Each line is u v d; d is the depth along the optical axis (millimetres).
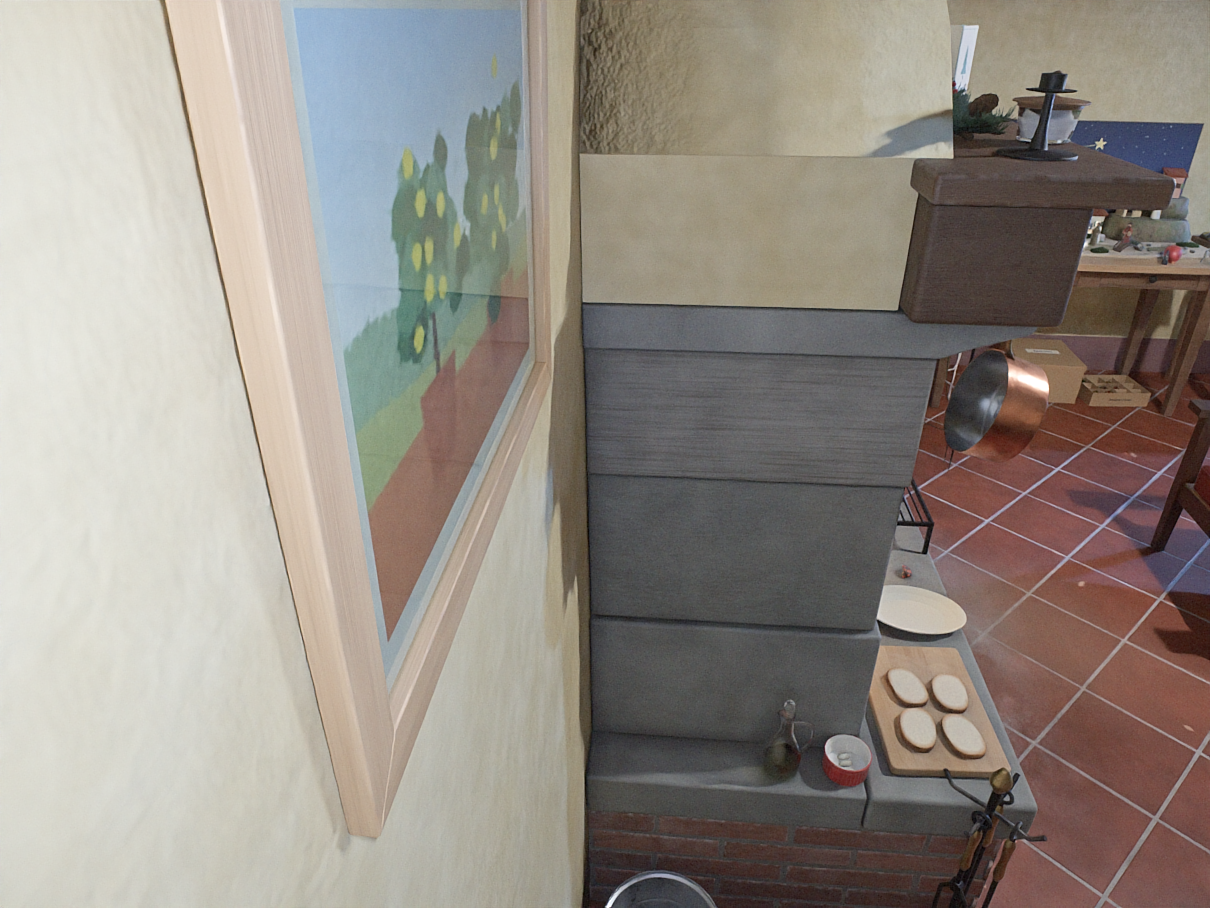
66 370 184
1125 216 3746
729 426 1236
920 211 1030
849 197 1048
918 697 1629
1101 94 3646
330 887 346
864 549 1331
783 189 1051
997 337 1110
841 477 1261
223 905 259
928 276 1029
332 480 285
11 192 166
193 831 241
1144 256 3508
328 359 275
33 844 178
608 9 1011
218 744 254
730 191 1059
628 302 1150
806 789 1477
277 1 223
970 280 1026
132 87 201
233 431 257
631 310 1145
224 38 201
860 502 1287
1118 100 3651
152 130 210
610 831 1617
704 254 1104
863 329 1124
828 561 1350
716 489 1302
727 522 1332
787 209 1063
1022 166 958
